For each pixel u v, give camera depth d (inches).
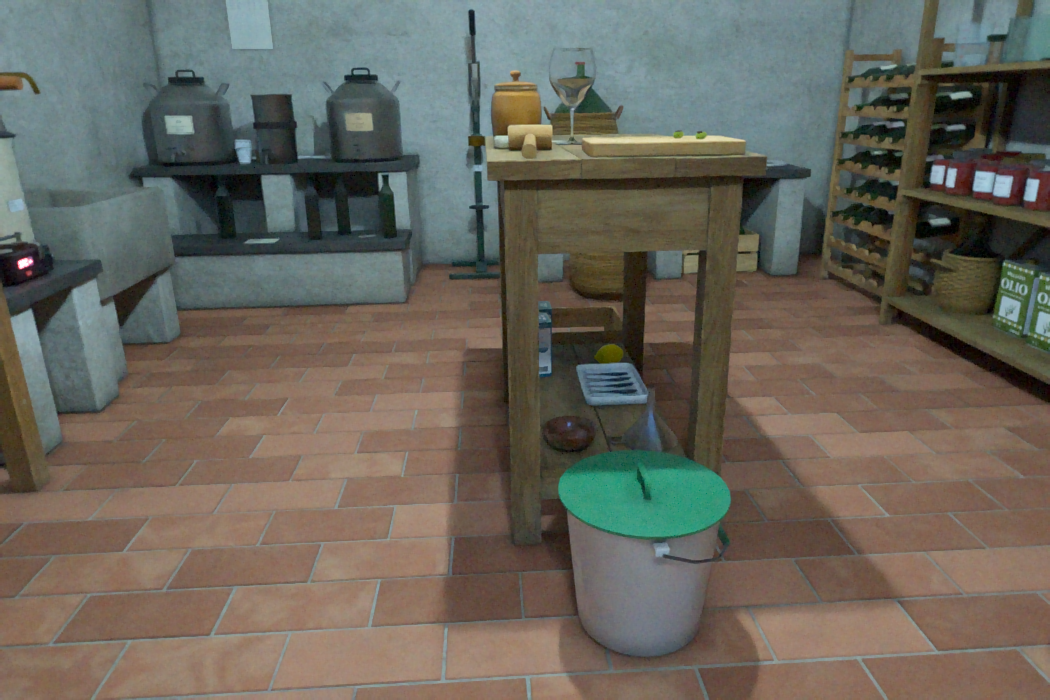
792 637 50.40
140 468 75.15
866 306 128.85
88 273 86.08
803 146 164.30
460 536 62.81
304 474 73.43
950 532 62.16
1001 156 95.79
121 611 53.96
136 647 50.35
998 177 93.11
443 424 84.34
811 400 89.50
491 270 160.23
